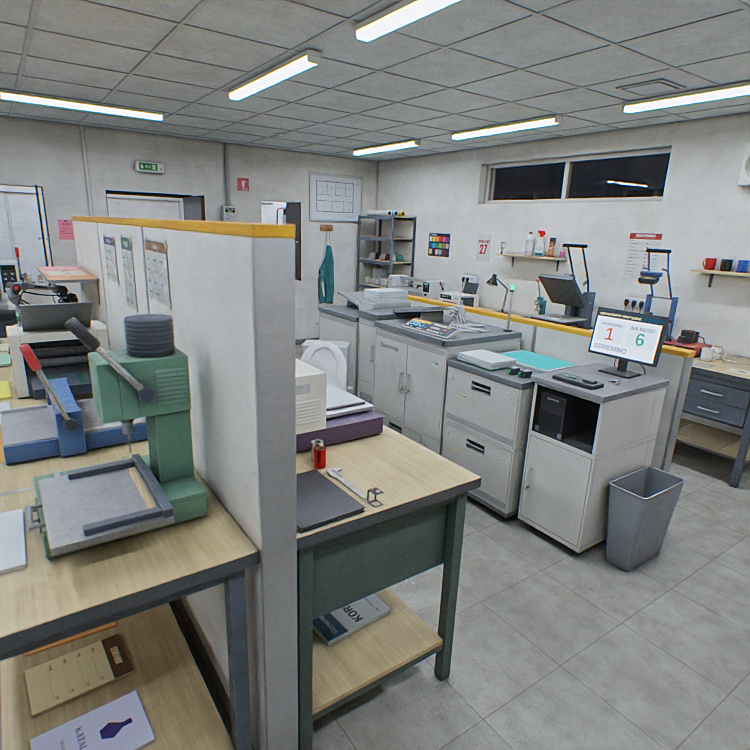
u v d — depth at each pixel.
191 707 1.689
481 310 4.127
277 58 3.062
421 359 3.580
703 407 3.862
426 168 6.906
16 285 3.152
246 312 1.231
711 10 2.215
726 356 4.231
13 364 2.371
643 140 4.605
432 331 3.526
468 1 2.215
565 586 2.645
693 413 3.945
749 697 2.042
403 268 7.580
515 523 3.199
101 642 1.922
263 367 1.226
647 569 2.804
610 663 2.180
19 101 4.523
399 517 1.696
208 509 1.559
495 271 6.180
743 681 2.115
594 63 2.956
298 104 4.222
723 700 2.024
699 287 4.394
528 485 3.044
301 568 1.506
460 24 2.466
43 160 5.479
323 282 7.725
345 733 1.837
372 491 1.612
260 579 1.406
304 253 7.434
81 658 1.849
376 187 7.827
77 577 1.245
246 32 2.674
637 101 3.697
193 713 1.668
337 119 4.765
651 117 4.239
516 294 5.972
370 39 2.517
